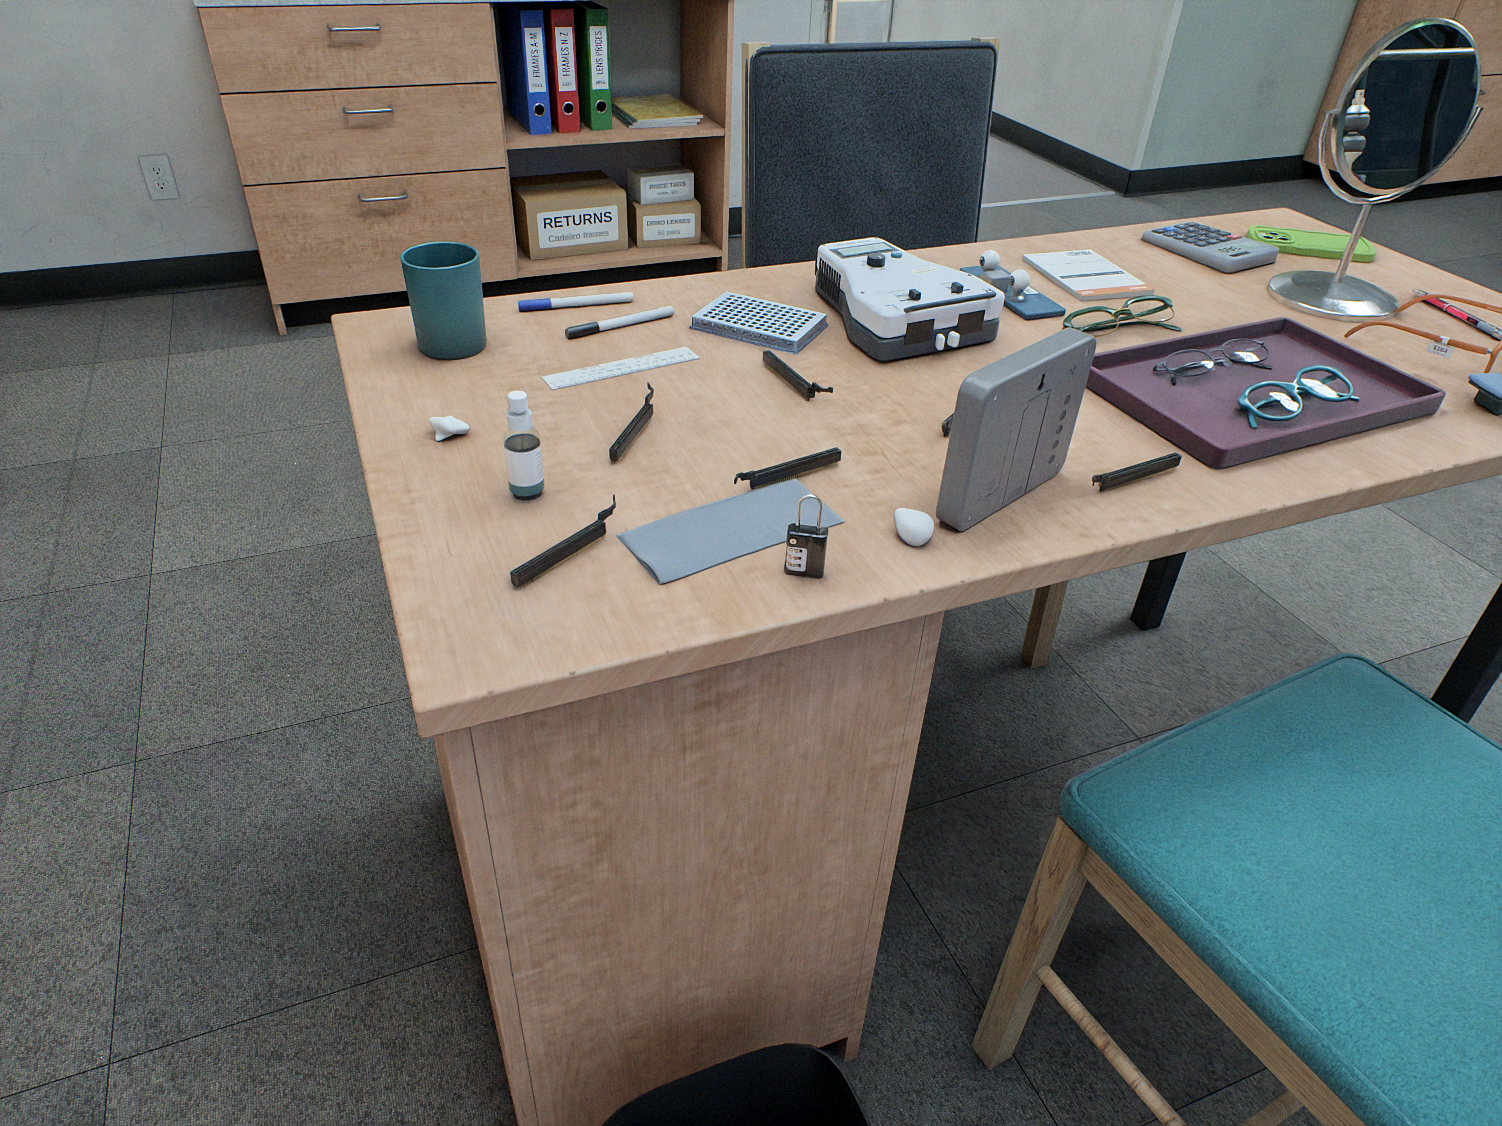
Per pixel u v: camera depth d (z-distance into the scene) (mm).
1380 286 1291
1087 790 964
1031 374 769
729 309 1120
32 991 1268
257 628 1823
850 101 1603
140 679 1710
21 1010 1249
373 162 2613
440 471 860
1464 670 1346
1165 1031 1281
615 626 708
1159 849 907
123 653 1758
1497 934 855
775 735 832
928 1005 1297
